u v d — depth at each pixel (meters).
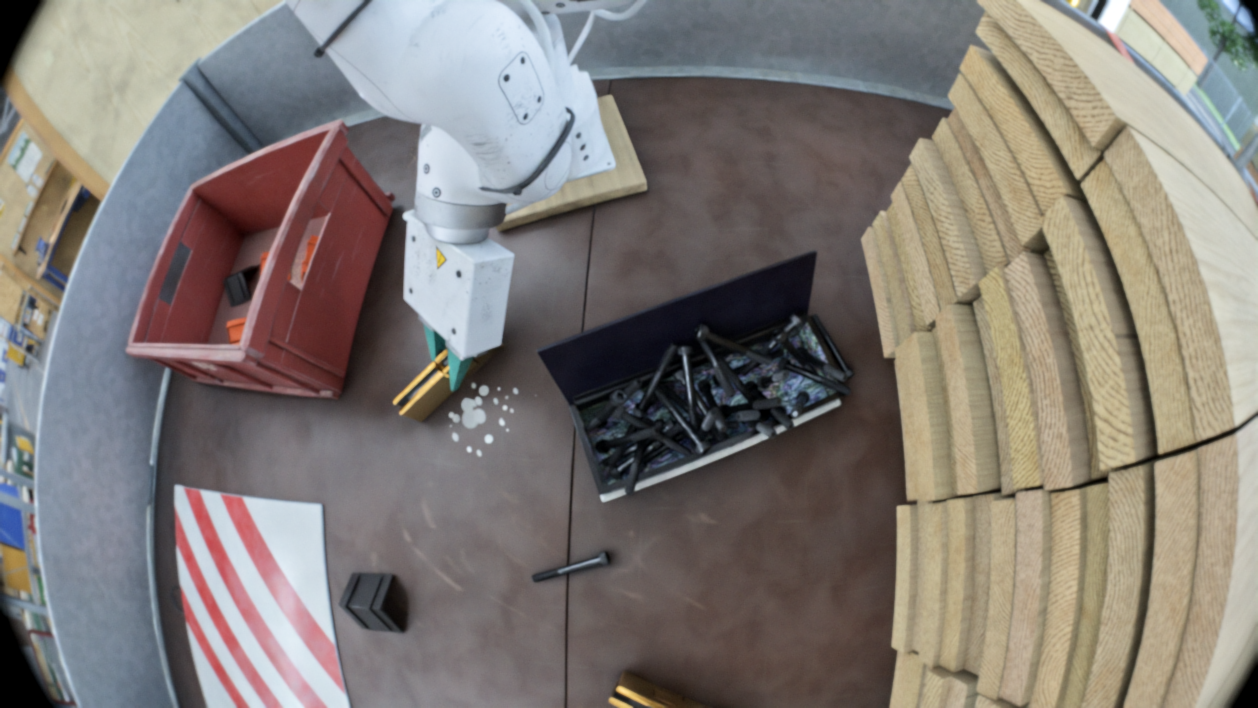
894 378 0.407
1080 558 0.111
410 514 0.388
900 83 0.561
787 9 0.475
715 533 0.369
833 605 0.334
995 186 0.194
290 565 0.362
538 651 0.336
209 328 0.480
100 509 0.252
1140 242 0.086
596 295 0.461
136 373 0.391
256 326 0.295
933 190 0.248
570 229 0.494
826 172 0.505
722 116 0.550
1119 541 0.087
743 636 0.332
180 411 0.449
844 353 0.420
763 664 0.319
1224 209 0.063
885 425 0.391
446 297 0.337
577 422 0.375
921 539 0.264
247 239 0.545
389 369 0.447
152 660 0.235
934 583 0.225
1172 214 0.064
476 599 0.356
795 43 0.531
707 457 0.387
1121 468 0.104
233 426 0.433
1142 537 0.074
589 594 0.355
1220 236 0.057
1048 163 0.137
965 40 0.438
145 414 0.407
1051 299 0.157
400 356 0.452
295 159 0.409
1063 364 0.145
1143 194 0.078
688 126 0.545
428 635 0.341
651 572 0.360
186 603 0.325
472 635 0.342
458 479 0.400
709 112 0.554
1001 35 0.140
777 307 0.376
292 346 0.349
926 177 0.254
